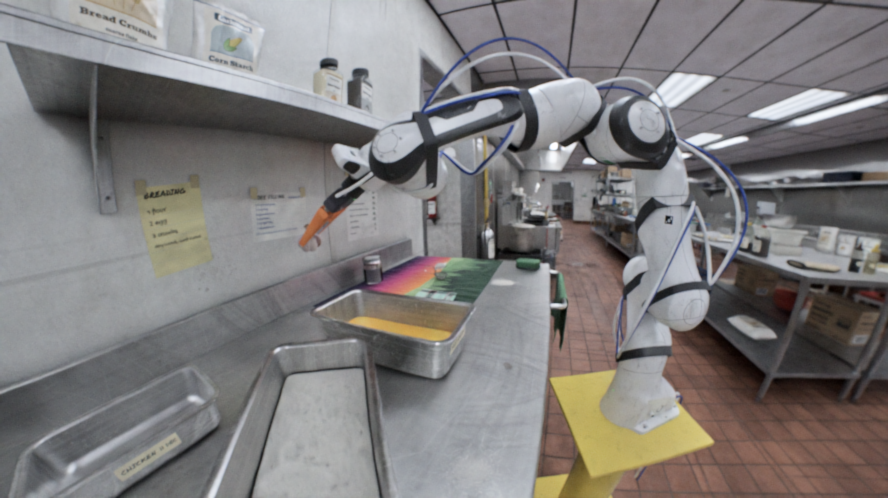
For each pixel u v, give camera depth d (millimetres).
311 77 717
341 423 281
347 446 252
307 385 349
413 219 1530
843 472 421
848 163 1761
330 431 268
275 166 665
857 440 488
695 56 1480
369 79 1006
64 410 187
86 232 246
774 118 2042
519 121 361
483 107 352
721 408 1017
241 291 594
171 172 388
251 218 612
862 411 585
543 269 1139
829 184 1965
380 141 361
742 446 748
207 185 477
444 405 385
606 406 521
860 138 1465
